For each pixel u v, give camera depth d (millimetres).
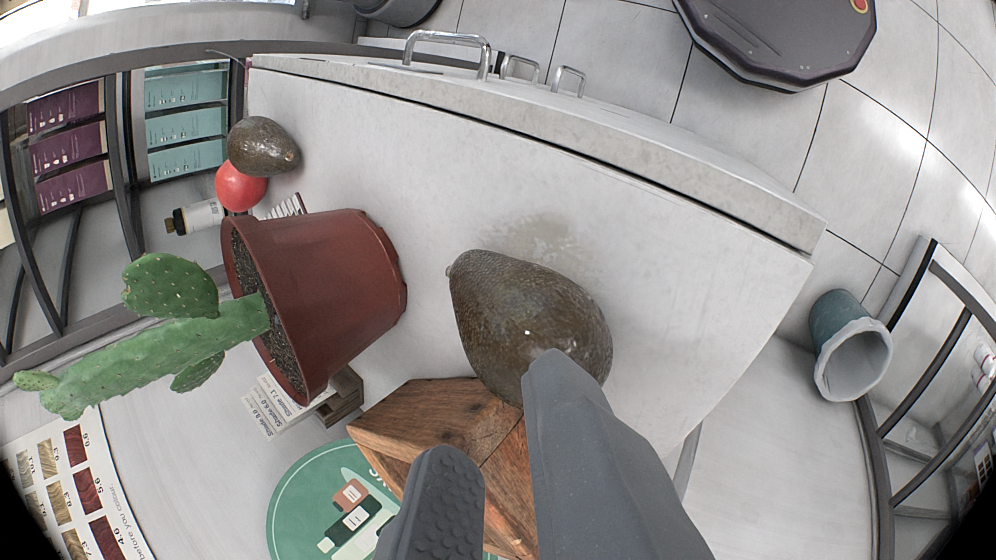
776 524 274
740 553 245
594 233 166
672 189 150
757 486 356
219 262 581
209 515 193
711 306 141
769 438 453
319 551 207
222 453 277
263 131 276
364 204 263
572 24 919
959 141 275
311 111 280
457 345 246
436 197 217
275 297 159
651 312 159
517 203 186
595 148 157
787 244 122
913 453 237
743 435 467
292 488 258
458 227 214
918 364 388
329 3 1167
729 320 137
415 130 212
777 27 447
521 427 195
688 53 769
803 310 737
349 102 244
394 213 245
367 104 232
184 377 161
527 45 1018
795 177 690
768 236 124
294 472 275
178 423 275
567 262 178
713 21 521
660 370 163
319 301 187
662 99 849
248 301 181
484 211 199
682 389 158
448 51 1033
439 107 202
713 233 134
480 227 204
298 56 306
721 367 143
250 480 265
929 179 397
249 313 180
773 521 282
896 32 353
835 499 273
